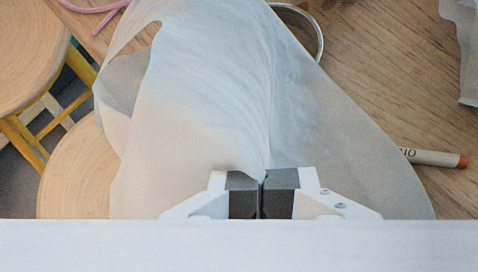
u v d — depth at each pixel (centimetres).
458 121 25.1
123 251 8.6
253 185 11.9
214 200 11.6
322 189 11.0
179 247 8.4
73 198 64.1
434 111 25.6
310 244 7.7
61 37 69.6
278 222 8.6
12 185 159.5
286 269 7.3
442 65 25.8
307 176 11.8
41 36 71.1
